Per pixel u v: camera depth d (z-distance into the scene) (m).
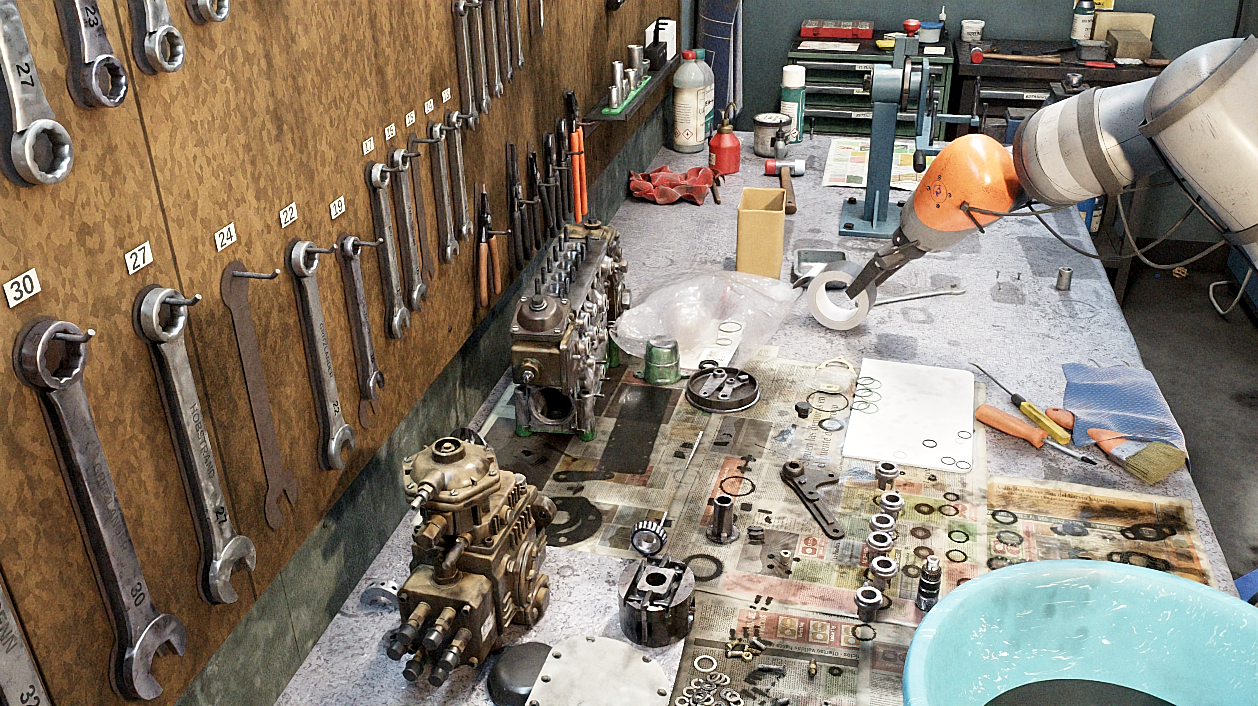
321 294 1.067
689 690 1.087
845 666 1.113
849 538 1.306
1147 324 3.821
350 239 1.089
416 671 1.054
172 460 0.853
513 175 1.577
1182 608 0.945
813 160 2.680
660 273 2.054
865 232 2.200
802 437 1.515
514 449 1.500
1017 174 1.423
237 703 1.012
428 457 1.048
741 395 1.605
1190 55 1.166
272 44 0.938
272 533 1.015
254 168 0.929
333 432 1.084
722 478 1.427
